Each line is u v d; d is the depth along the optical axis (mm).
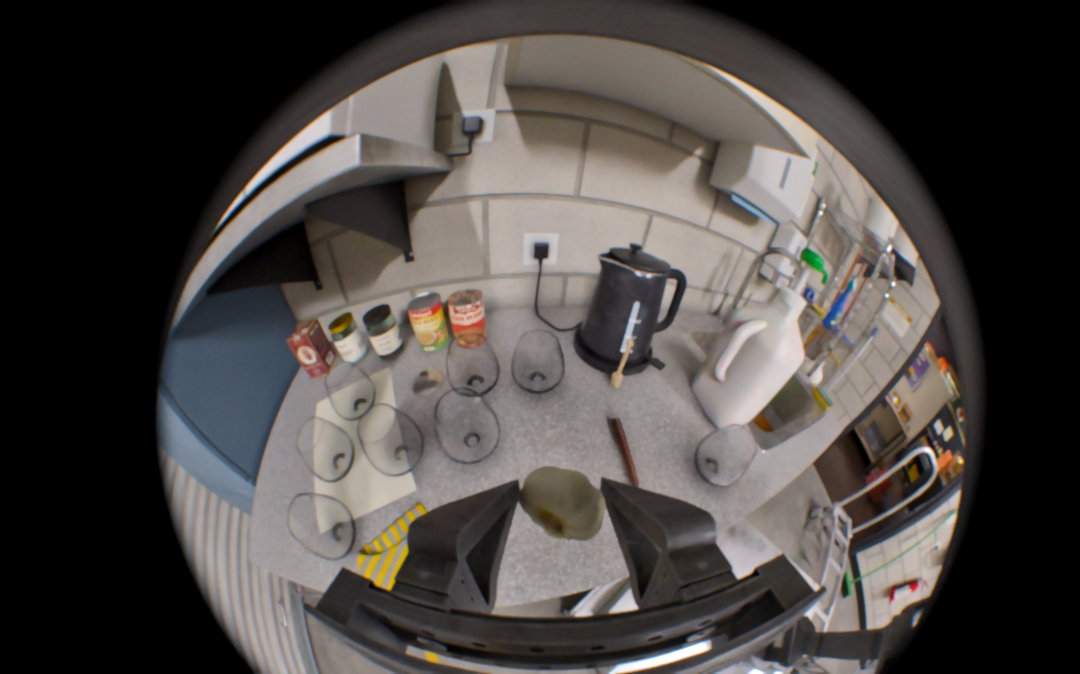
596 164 351
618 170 368
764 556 367
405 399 379
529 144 291
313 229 226
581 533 111
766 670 160
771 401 750
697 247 560
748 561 364
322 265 305
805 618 147
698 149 314
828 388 1204
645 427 410
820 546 971
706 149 310
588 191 403
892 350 612
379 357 435
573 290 612
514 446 357
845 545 720
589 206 434
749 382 332
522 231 451
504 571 243
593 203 431
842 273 675
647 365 502
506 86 163
